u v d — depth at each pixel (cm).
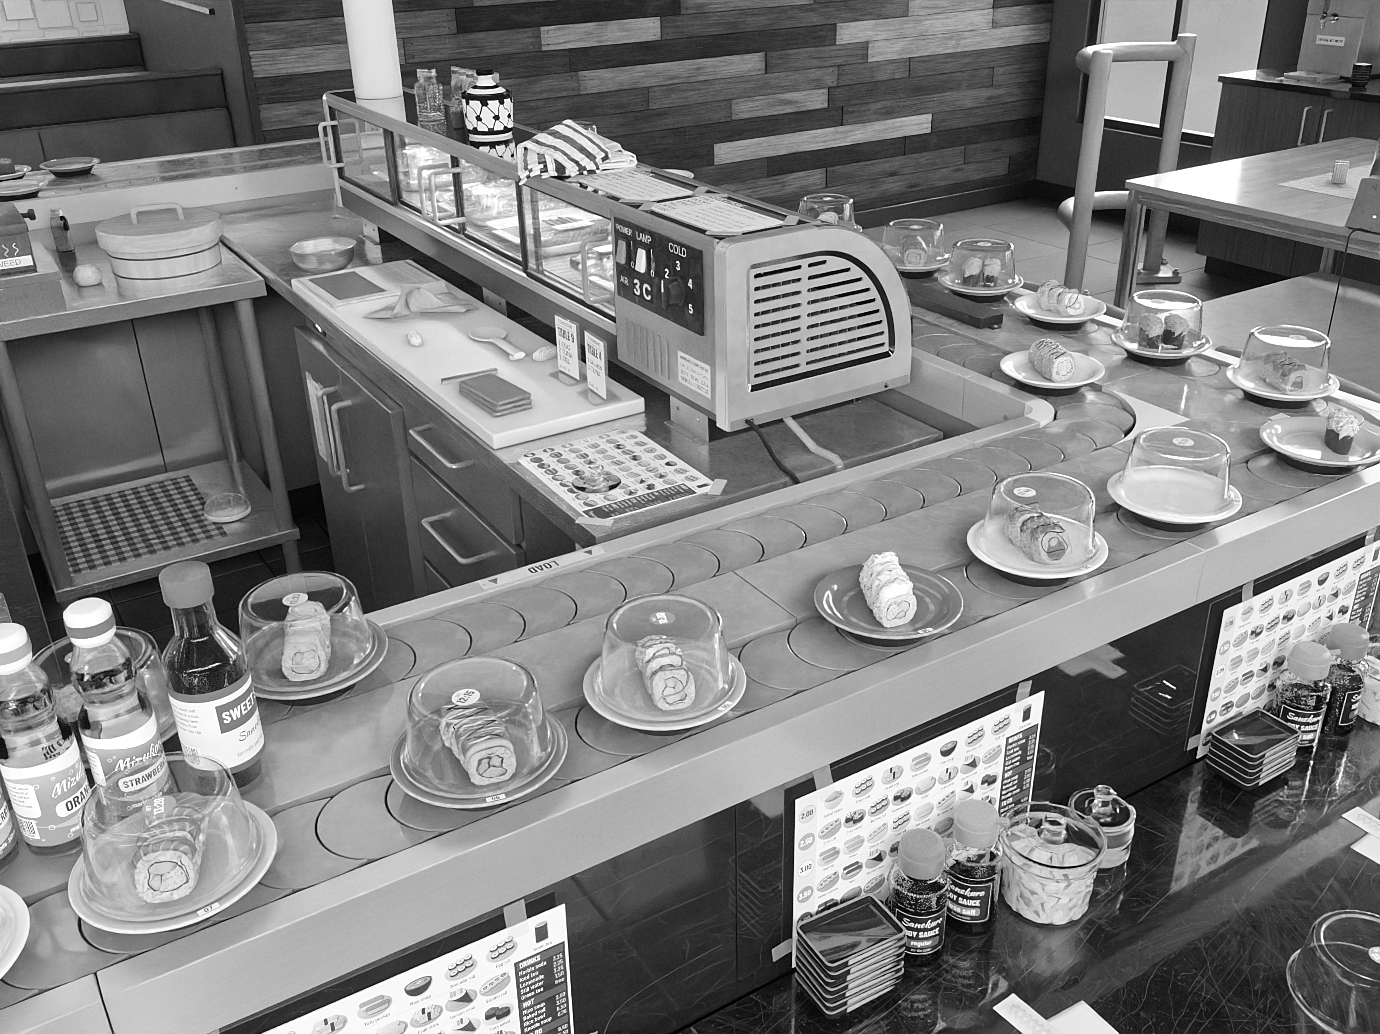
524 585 139.4
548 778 104.5
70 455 343.7
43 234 320.3
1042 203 735.6
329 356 281.0
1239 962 131.3
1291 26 591.4
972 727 132.4
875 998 128.2
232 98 523.8
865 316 191.5
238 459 360.8
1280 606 157.5
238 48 493.2
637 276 195.1
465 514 235.0
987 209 725.4
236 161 354.3
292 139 516.2
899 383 199.6
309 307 267.1
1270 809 152.4
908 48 662.8
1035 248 649.2
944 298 220.2
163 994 90.5
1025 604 132.4
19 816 99.3
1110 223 691.0
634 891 115.7
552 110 571.0
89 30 666.1
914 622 126.7
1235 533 145.4
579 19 561.7
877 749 126.9
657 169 217.3
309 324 297.7
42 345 329.8
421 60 531.7
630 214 192.8
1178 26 646.8
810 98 642.6
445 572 255.3
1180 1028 124.1
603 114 585.0
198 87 523.2
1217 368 193.9
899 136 681.7
